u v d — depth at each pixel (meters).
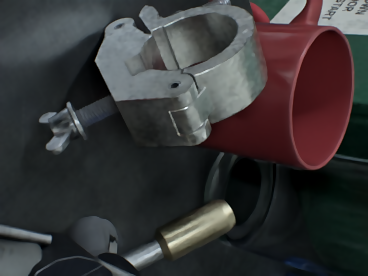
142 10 0.320
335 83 0.359
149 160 0.365
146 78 0.263
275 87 0.297
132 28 0.306
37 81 0.288
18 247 0.091
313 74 0.366
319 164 0.332
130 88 0.260
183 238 0.267
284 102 0.294
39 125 0.293
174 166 0.386
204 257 0.432
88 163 0.324
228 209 0.276
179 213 0.399
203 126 0.258
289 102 0.293
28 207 0.295
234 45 0.261
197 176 0.409
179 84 0.250
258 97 0.303
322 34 0.334
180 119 0.252
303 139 0.361
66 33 0.298
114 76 0.273
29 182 0.293
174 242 0.266
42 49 0.287
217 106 0.263
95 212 0.334
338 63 0.351
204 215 0.273
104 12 0.316
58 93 0.299
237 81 0.261
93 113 0.276
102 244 0.142
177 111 0.250
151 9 0.317
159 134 0.262
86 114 0.276
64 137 0.269
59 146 0.265
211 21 0.296
